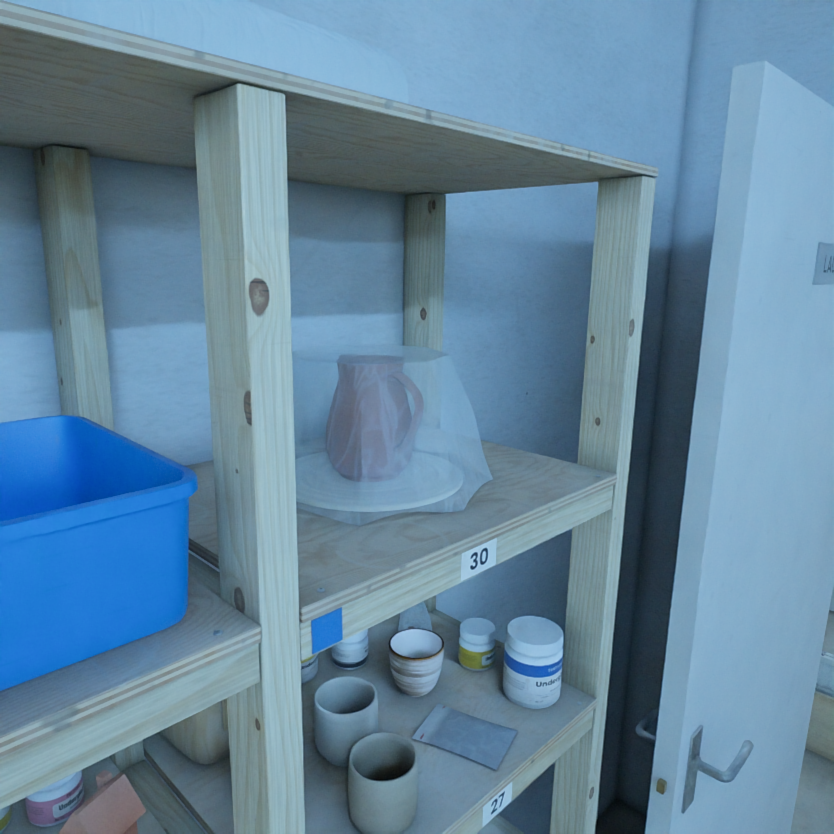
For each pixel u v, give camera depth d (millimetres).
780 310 1028
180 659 477
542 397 1549
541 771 924
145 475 571
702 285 1851
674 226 1881
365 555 652
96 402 764
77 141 675
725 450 958
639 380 1893
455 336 1292
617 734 2231
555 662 971
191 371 912
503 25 1237
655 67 1658
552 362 1554
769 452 1116
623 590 2064
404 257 1154
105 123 582
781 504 1227
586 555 982
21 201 733
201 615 537
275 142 462
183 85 450
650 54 1630
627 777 2278
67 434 691
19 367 760
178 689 484
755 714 1363
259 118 450
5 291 737
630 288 870
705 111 1777
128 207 815
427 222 1104
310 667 1029
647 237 872
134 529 475
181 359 898
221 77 428
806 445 1283
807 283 1105
